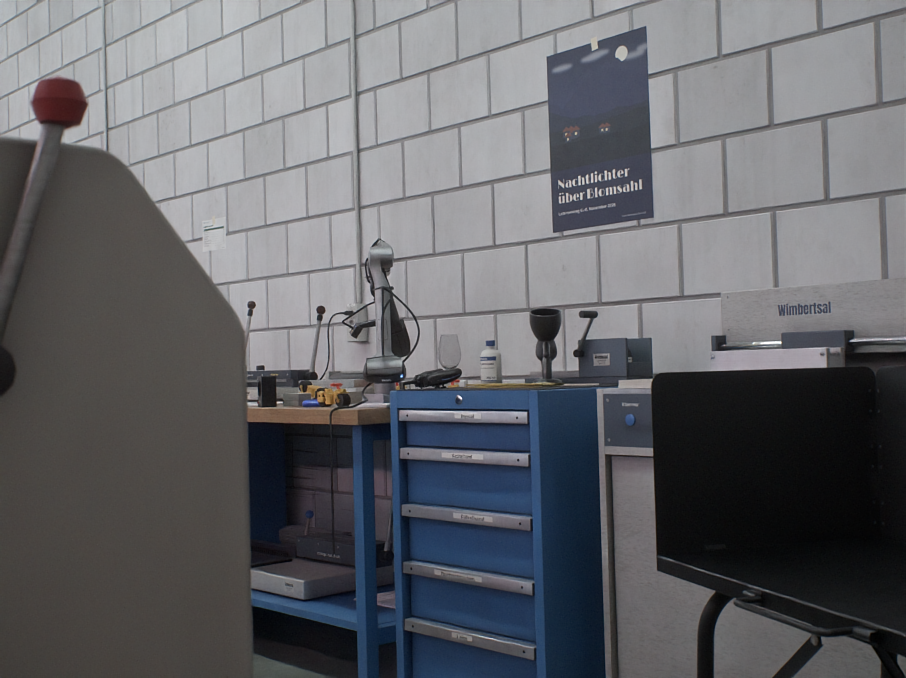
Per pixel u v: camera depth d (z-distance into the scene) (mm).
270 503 4810
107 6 6261
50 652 735
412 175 4375
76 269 756
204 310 819
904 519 1873
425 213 4321
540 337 3326
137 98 6010
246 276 5239
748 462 1871
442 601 3158
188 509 805
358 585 3339
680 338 3459
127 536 773
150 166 5907
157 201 5864
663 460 1826
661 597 2718
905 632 1263
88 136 6445
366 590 3320
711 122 3376
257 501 4767
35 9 6968
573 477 2928
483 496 3037
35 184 719
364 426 3338
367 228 4580
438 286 4266
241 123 5267
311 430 4868
